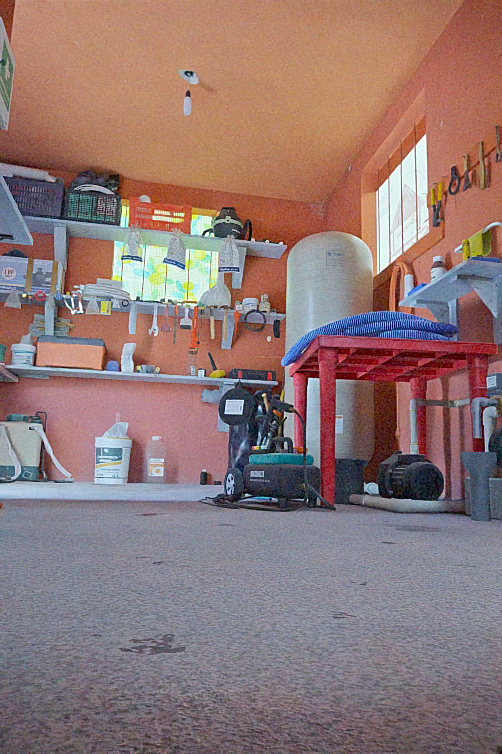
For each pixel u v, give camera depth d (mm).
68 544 970
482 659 425
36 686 349
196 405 4851
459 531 1398
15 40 3442
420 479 2182
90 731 292
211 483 4766
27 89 3890
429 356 2430
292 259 3692
